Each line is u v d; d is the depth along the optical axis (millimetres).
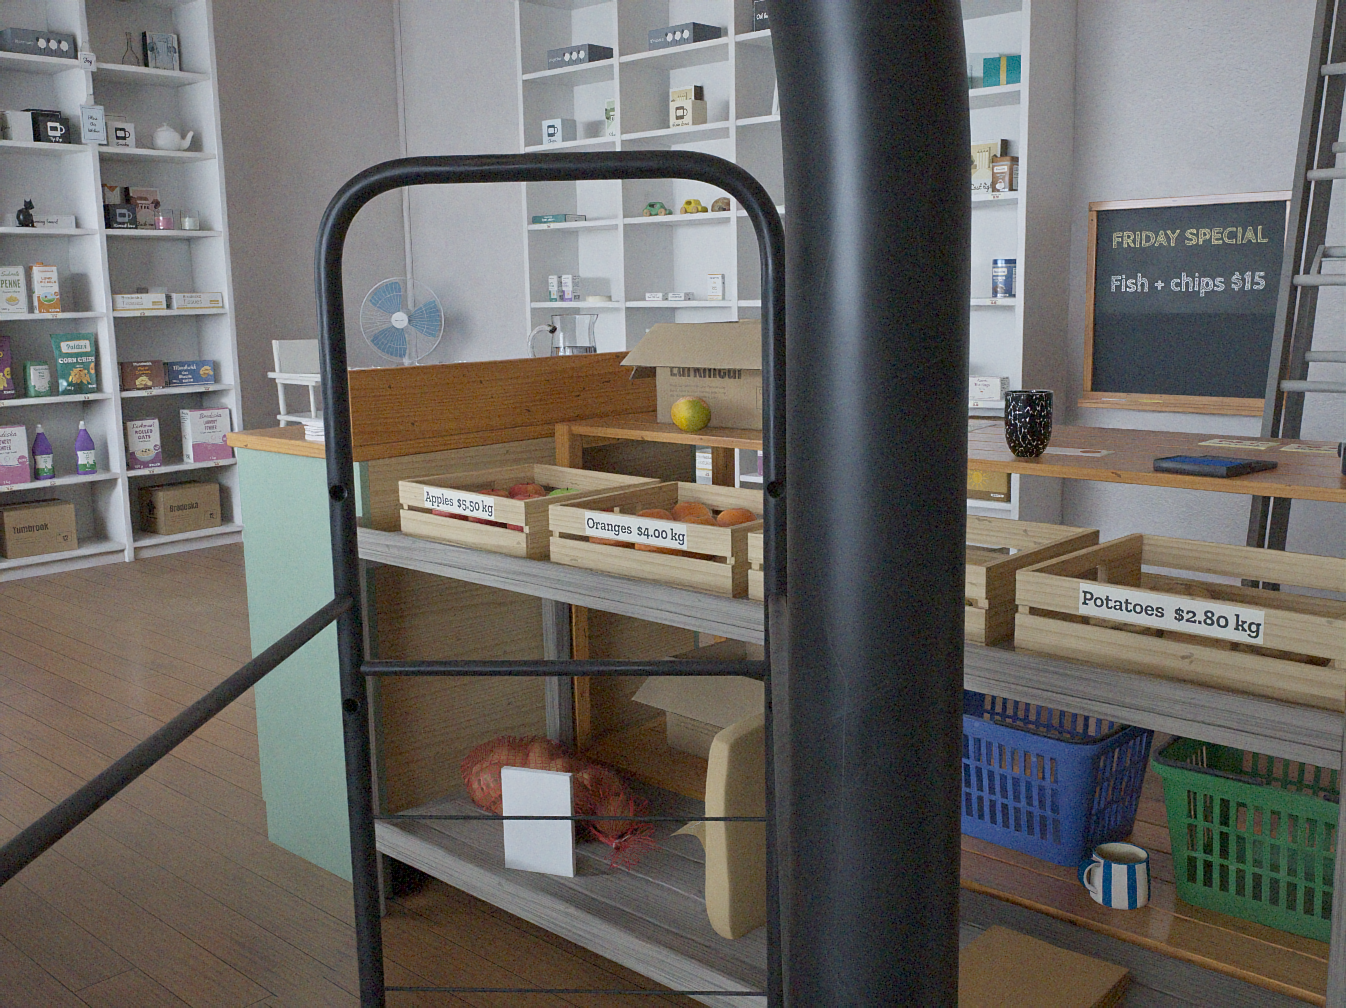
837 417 200
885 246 194
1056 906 2032
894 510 200
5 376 5255
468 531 2183
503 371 2556
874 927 212
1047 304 4367
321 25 6443
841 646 206
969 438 2271
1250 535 3462
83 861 2663
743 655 2907
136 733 3436
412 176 1373
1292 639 1300
